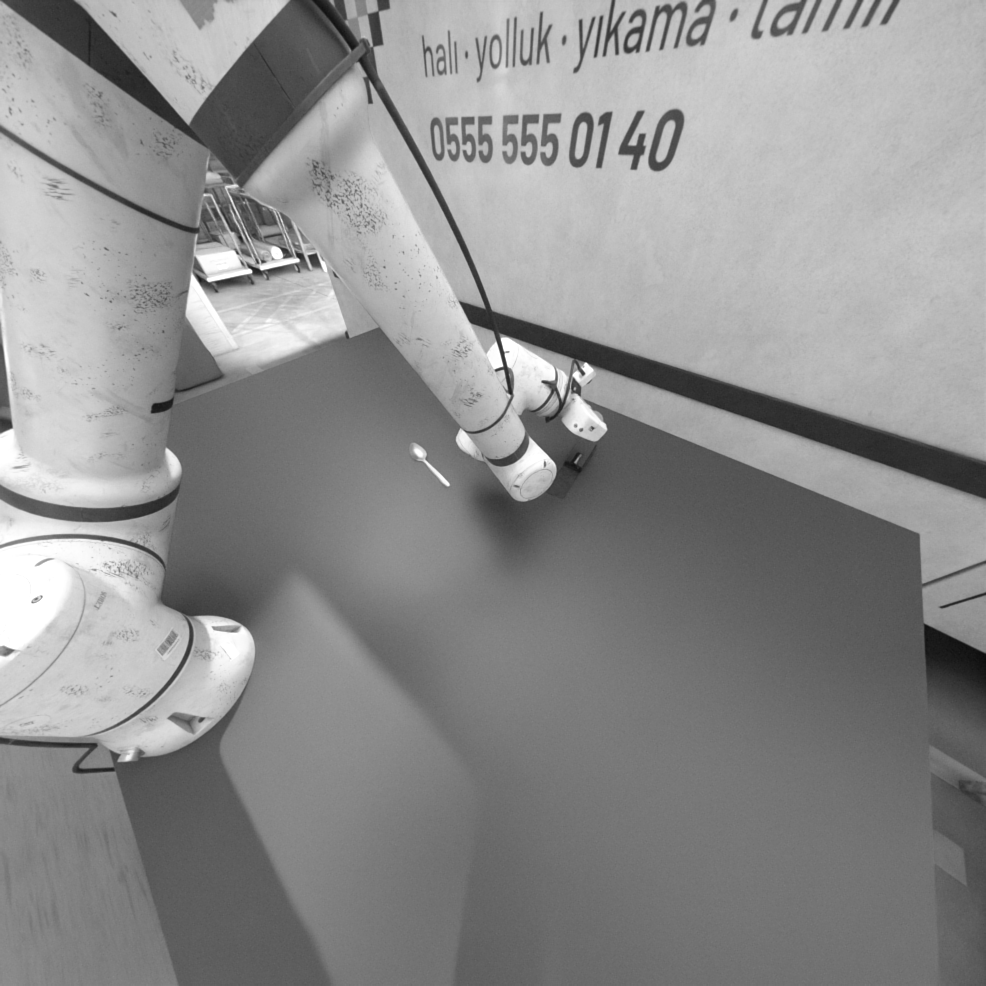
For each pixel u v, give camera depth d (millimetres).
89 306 271
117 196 241
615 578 615
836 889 362
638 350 1079
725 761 436
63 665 302
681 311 936
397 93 1083
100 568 364
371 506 736
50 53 196
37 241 241
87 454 342
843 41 554
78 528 372
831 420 857
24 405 306
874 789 417
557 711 474
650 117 749
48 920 678
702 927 345
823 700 482
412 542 671
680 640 539
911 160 578
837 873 370
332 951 336
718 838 388
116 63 206
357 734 457
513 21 800
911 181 590
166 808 408
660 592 596
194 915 352
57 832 799
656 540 671
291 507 735
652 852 381
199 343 2525
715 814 402
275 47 158
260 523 705
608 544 665
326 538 678
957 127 536
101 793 948
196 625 461
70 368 292
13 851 713
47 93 204
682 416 1116
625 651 528
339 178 207
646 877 368
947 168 561
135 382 326
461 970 328
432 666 515
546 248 1073
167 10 143
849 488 930
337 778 426
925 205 595
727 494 755
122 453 361
